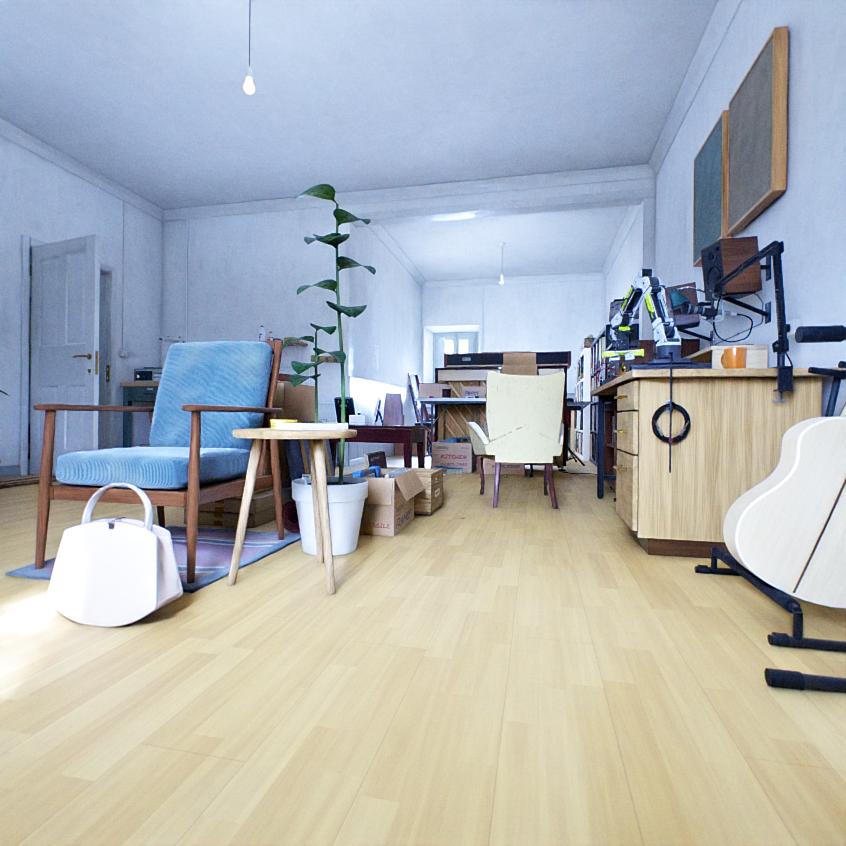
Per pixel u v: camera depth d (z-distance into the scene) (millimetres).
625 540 2245
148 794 713
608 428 3995
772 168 2266
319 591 1550
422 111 3992
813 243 2046
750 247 2376
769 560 1295
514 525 2539
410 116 4059
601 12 3005
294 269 5658
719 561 1923
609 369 3588
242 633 1244
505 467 4829
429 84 3668
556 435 3094
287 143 4478
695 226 3376
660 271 4604
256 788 726
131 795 710
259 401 2073
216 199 5648
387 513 2274
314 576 1695
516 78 3595
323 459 1567
